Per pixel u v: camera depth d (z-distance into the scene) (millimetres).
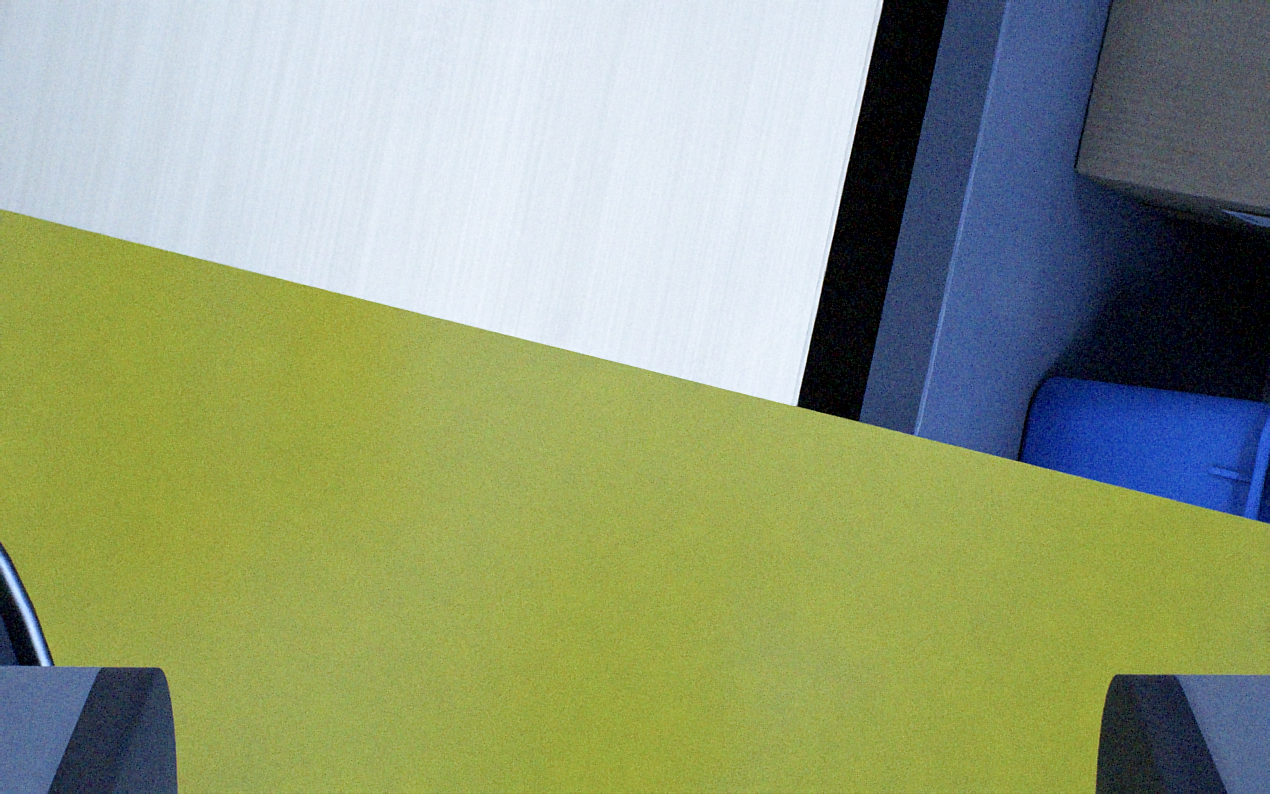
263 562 403
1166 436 2143
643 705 373
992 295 2133
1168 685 101
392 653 388
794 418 400
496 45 632
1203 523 374
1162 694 100
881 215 2352
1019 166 2129
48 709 99
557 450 406
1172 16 2166
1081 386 2192
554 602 388
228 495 413
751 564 385
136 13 550
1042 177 2158
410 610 392
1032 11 2103
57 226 459
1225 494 2117
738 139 708
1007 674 365
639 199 682
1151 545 373
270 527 407
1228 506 2115
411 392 419
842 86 739
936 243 2088
